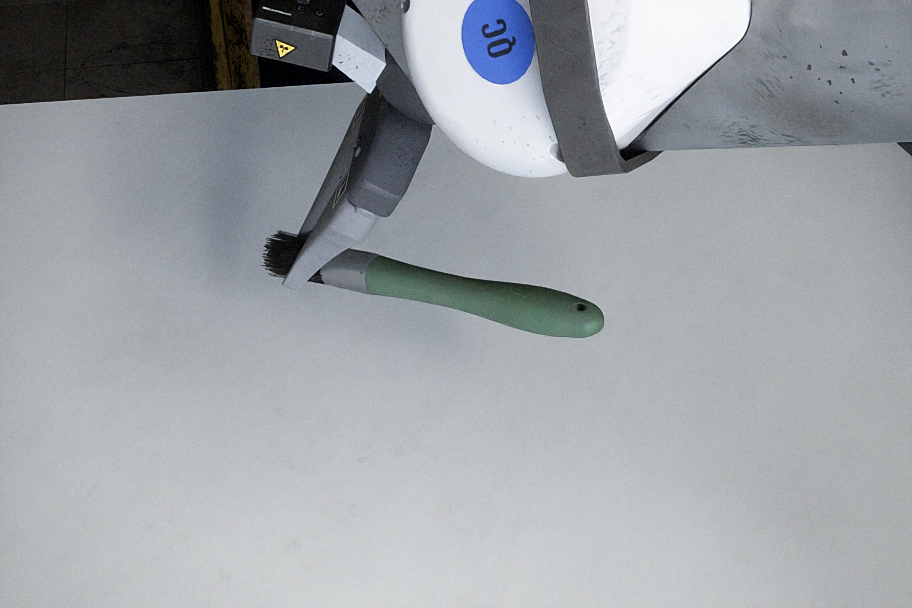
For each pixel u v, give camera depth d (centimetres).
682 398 87.0
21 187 100.1
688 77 35.5
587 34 35.7
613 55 35.7
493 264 96.2
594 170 38.4
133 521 77.0
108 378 85.6
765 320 93.2
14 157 102.9
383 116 60.9
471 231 99.0
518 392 86.6
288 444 82.1
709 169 106.6
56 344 87.7
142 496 78.5
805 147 109.7
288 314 91.1
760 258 98.4
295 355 88.1
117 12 275.7
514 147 39.2
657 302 94.0
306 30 58.6
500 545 77.1
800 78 34.0
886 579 76.8
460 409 85.2
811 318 93.6
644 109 36.6
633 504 80.0
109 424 82.6
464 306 67.7
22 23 270.3
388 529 77.6
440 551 76.6
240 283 93.2
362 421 83.9
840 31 32.4
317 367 87.3
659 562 76.8
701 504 80.3
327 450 81.9
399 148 60.8
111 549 75.5
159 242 96.1
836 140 36.4
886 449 84.5
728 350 90.7
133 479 79.4
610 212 101.6
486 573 75.6
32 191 99.8
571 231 99.6
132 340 88.3
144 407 83.8
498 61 38.4
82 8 276.2
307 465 80.9
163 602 73.0
